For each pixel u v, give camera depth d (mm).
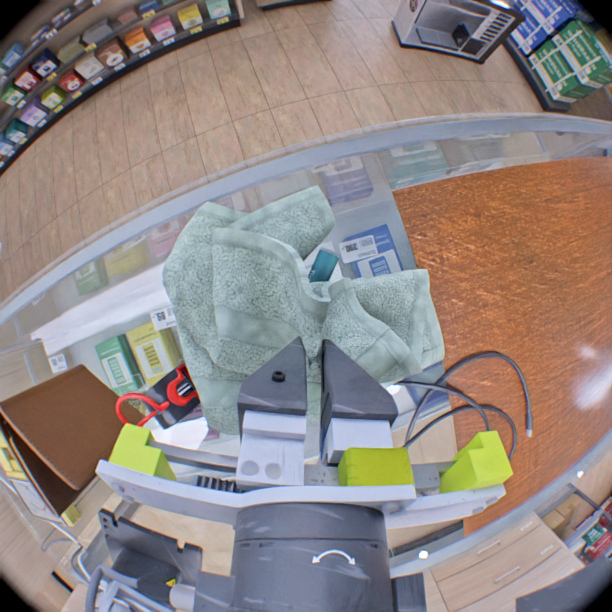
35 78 600
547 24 605
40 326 1133
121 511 510
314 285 187
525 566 727
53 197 1068
